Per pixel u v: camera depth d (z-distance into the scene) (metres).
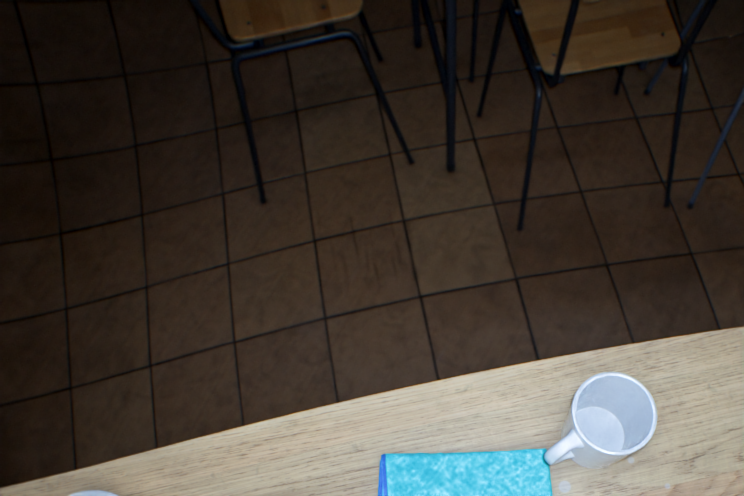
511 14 1.142
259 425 0.534
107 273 1.514
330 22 1.123
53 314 1.495
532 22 1.115
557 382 0.540
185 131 1.588
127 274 1.513
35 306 1.499
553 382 0.540
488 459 0.520
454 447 0.531
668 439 0.532
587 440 0.437
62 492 0.525
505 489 0.517
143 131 1.589
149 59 1.629
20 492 0.525
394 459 0.521
